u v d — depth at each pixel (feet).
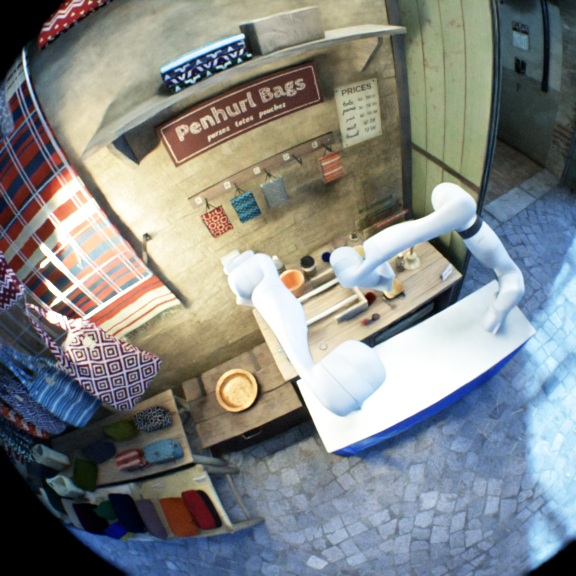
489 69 2.126
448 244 4.645
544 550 1.988
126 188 2.780
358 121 3.644
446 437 4.866
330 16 2.472
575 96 5.821
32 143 1.652
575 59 4.773
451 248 4.613
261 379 4.975
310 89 3.007
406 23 2.628
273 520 4.279
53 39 0.952
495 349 3.422
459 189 2.221
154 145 2.664
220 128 2.860
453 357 3.506
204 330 4.954
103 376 2.799
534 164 9.215
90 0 0.900
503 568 2.203
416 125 3.802
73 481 2.977
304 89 2.977
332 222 4.687
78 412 2.901
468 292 6.749
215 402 4.803
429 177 4.221
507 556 2.473
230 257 4.073
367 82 3.276
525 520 3.040
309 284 4.500
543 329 5.676
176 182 3.075
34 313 2.821
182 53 2.119
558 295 6.052
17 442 2.245
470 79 2.439
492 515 3.456
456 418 5.059
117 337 3.969
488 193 8.633
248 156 3.308
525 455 4.092
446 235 4.576
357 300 4.185
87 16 1.114
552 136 7.823
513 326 3.541
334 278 4.484
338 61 2.954
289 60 2.706
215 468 4.269
